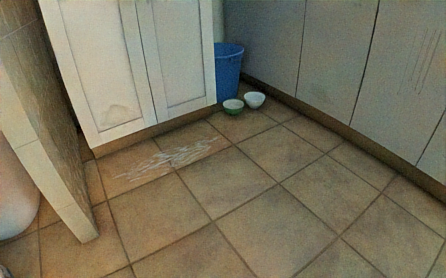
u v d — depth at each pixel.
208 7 0.793
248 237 0.626
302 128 1.034
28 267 0.521
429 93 0.554
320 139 0.966
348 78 0.784
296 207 0.699
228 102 1.154
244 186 0.777
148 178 0.816
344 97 0.829
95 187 0.781
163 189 0.774
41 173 0.441
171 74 0.862
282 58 1.026
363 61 0.708
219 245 0.609
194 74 0.918
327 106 0.915
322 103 0.931
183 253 0.591
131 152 0.934
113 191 0.767
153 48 0.764
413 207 0.652
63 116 0.808
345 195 0.722
